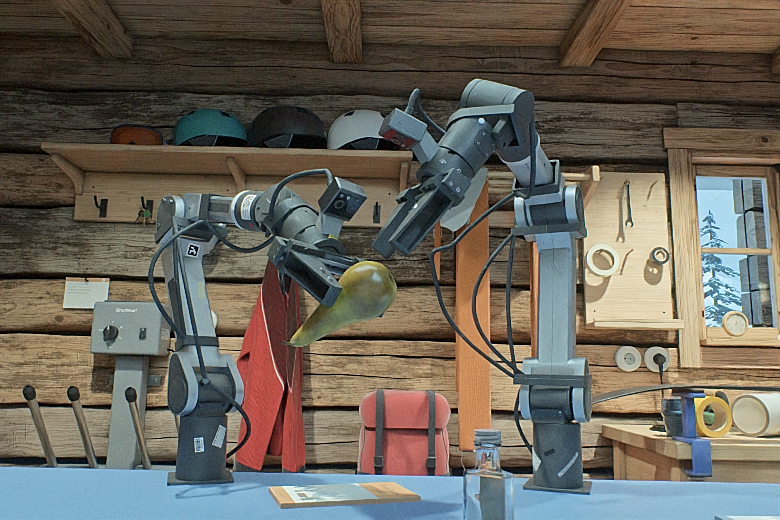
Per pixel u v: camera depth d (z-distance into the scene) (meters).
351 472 2.079
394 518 0.695
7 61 2.310
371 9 2.126
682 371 2.151
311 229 0.761
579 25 2.101
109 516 0.679
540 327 0.937
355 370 2.136
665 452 1.635
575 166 2.304
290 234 0.773
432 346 2.154
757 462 1.628
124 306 2.029
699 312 2.183
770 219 2.315
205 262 2.186
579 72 2.331
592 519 0.707
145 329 2.013
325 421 2.106
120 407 2.029
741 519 0.694
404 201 0.754
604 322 2.071
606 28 2.066
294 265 0.709
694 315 2.164
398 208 0.755
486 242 2.010
